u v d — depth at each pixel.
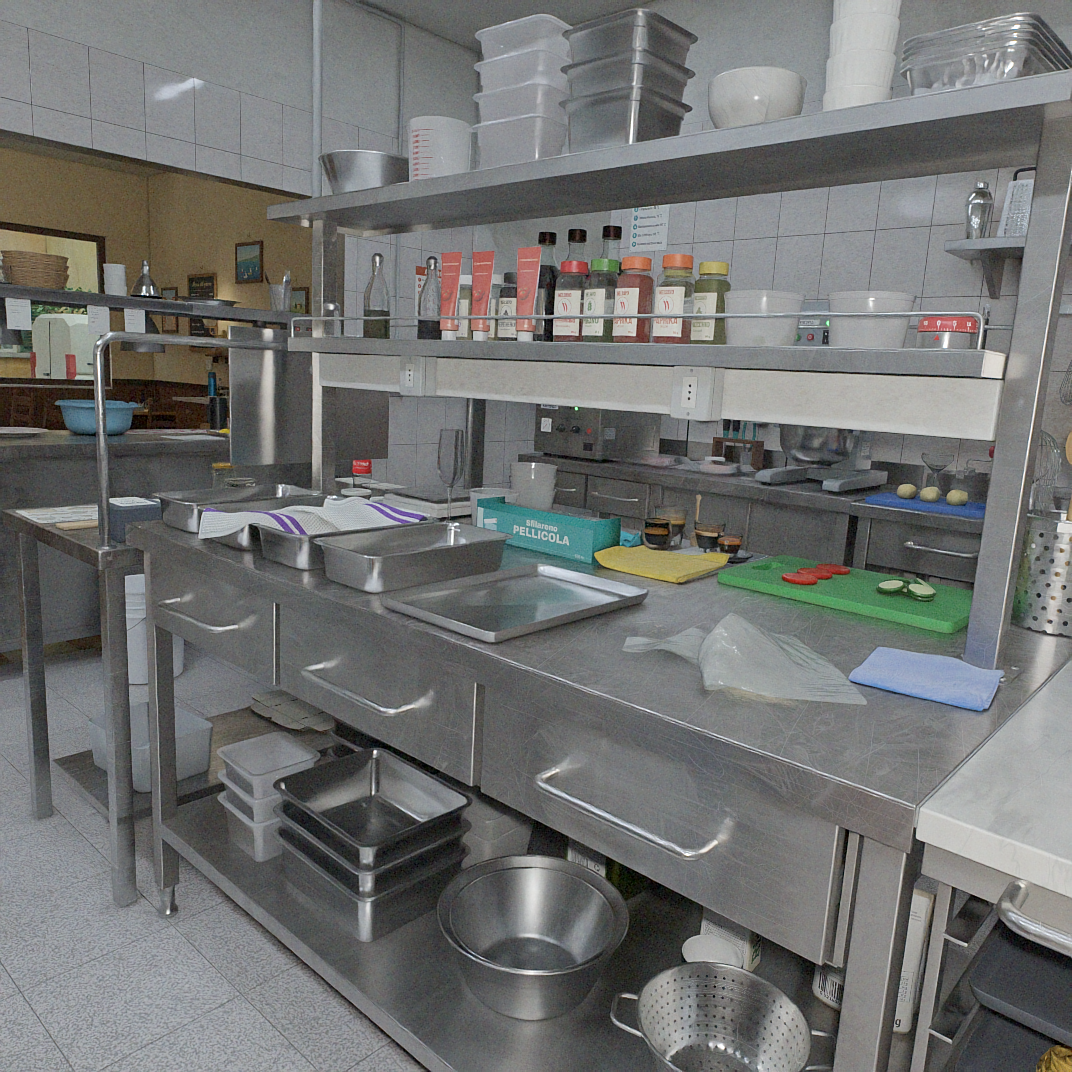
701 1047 1.287
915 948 1.334
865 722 0.913
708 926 1.516
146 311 3.613
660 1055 1.126
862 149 1.145
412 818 1.744
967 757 0.840
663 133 1.353
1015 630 1.307
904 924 0.801
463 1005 1.382
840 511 2.803
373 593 1.328
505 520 1.745
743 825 0.865
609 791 0.980
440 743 1.176
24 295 3.146
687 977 1.304
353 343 1.751
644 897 1.696
